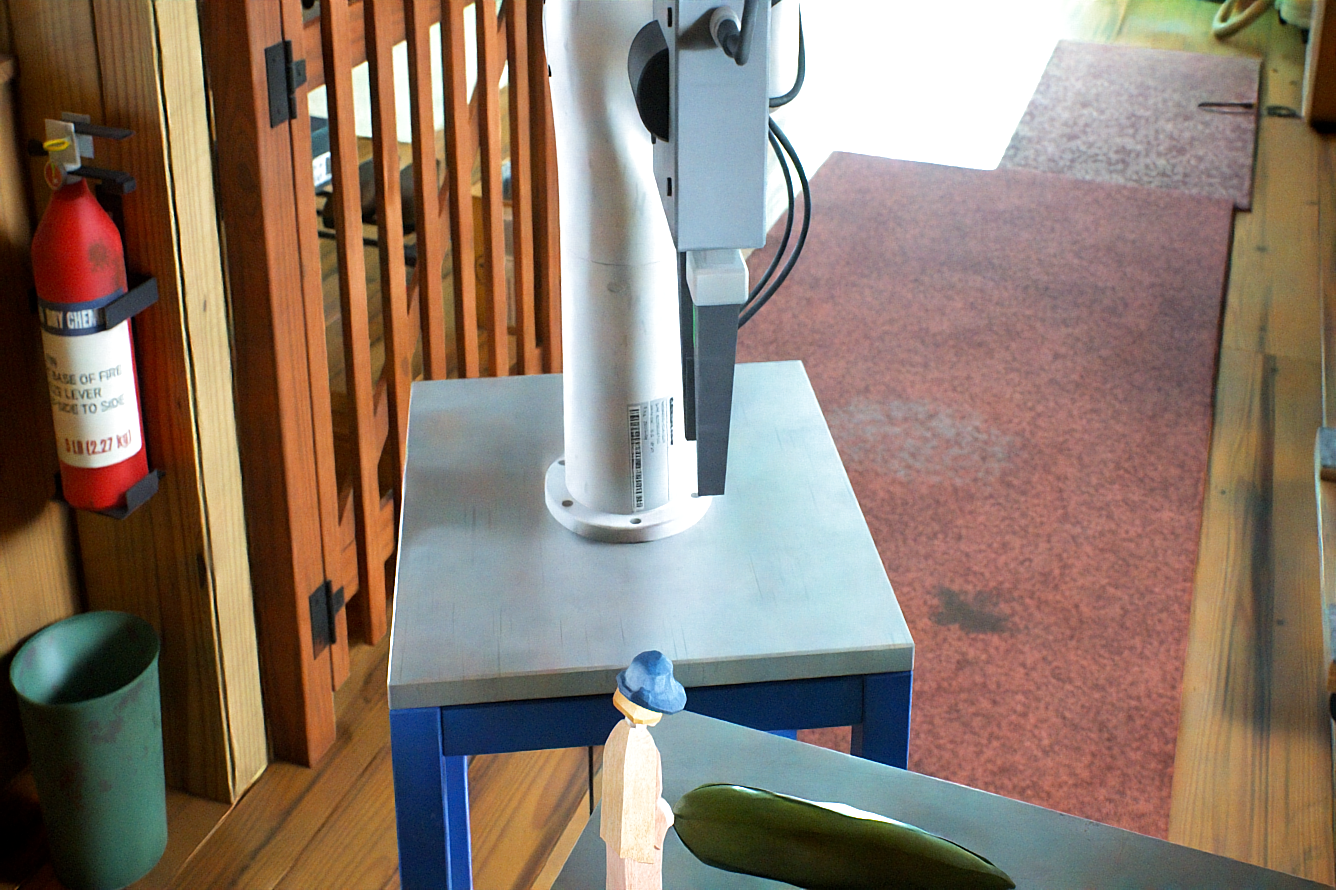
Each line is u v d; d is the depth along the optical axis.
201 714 2.174
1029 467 3.003
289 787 2.236
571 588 1.041
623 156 1.016
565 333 1.087
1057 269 3.830
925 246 3.958
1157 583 2.665
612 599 1.030
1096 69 5.309
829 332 3.522
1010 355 3.421
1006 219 4.117
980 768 2.260
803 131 4.764
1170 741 2.311
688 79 0.600
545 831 2.160
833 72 5.304
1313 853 2.122
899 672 0.995
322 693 2.270
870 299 3.677
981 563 2.718
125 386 1.945
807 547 1.084
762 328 3.540
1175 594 2.637
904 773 0.868
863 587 1.042
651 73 0.619
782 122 4.840
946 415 3.174
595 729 0.984
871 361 3.396
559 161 1.051
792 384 1.296
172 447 2.045
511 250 3.457
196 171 1.966
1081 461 3.022
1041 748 2.298
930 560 2.726
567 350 1.088
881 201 4.232
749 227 0.621
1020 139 4.677
